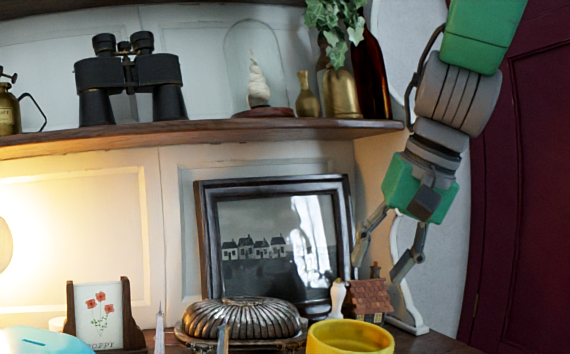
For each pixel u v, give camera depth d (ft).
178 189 1.943
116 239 2.074
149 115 1.925
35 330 1.444
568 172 0.719
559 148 0.757
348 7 1.110
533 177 0.958
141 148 1.958
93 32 1.940
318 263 1.707
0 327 2.254
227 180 1.805
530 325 0.975
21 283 2.219
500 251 1.245
